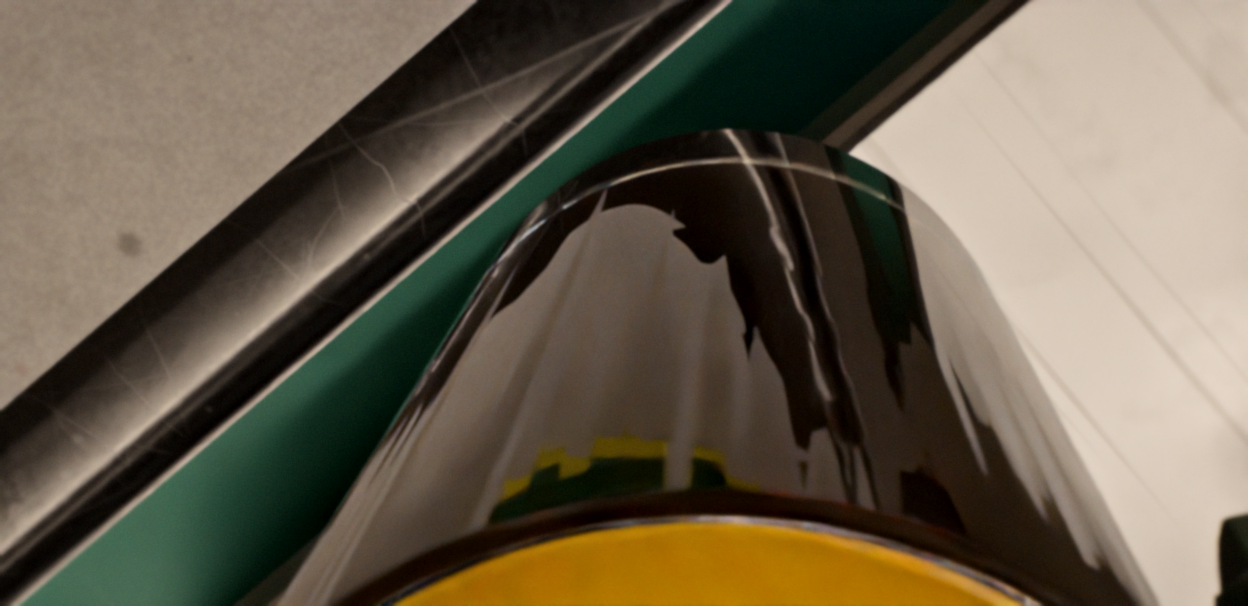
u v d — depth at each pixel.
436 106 0.397
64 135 0.397
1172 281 0.523
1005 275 0.523
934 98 0.517
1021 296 0.524
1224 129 0.518
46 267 0.400
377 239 0.401
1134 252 0.522
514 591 0.177
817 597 0.177
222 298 0.402
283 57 0.395
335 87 0.396
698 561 0.176
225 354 0.404
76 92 0.396
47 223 0.399
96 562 1.060
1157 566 0.533
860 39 1.025
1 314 0.401
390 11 0.394
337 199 0.399
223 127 0.397
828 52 1.026
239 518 1.057
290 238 0.400
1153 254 0.522
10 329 0.402
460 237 1.038
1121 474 0.530
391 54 0.395
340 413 1.050
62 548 0.412
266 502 1.056
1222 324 0.525
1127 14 0.514
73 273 0.400
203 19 0.394
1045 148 0.519
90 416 0.405
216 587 1.062
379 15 0.394
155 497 1.056
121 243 0.400
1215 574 0.533
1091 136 0.518
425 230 0.402
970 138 0.519
